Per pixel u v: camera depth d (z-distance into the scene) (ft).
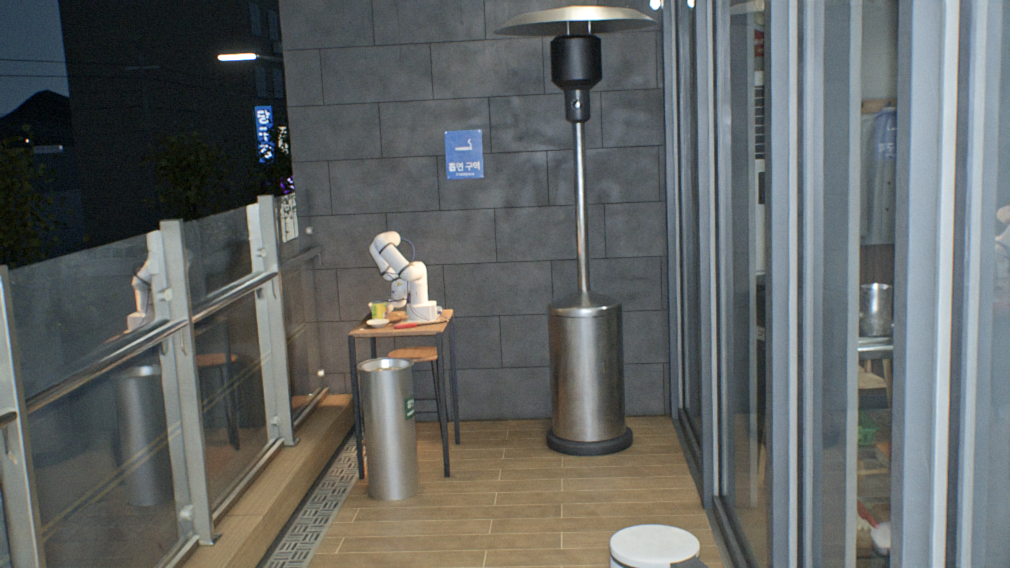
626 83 17.000
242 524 12.359
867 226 17.014
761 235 15.994
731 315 13.100
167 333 10.798
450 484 14.977
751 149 12.726
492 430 17.498
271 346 15.179
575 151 15.809
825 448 8.615
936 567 5.184
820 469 8.648
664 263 17.474
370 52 17.168
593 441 16.045
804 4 7.926
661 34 16.832
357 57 17.195
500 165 17.358
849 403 8.533
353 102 17.327
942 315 4.966
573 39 15.201
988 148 4.892
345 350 18.080
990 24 4.796
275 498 13.194
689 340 17.383
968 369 5.003
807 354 8.411
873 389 17.627
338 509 14.194
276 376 15.254
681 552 9.097
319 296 17.940
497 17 16.945
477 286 17.739
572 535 12.937
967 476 5.094
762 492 14.080
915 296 5.033
